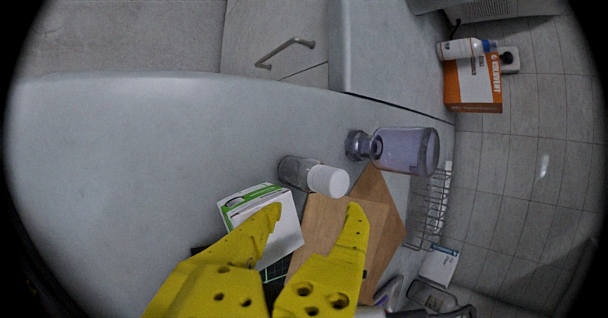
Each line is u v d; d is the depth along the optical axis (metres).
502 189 0.475
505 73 0.431
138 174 0.117
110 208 0.104
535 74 0.347
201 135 0.144
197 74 0.137
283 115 0.187
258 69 0.494
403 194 0.363
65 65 0.453
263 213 0.108
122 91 0.103
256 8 0.504
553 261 0.295
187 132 0.137
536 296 0.315
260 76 0.486
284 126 0.189
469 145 0.567
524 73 0.377
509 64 0.395
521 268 0.388
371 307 0.051
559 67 0.273
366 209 0.276
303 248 0.213
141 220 0.119
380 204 0.303
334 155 0.233
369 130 0.270
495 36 0.428
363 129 0.262
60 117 0.074
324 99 0.215
